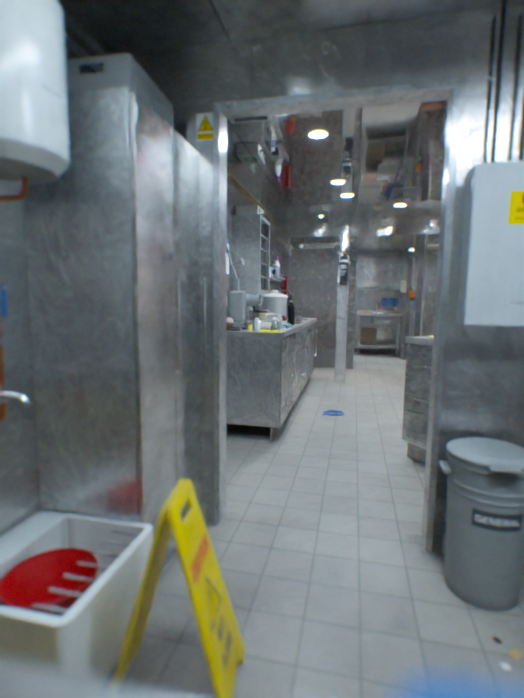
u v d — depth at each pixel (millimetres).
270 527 2113
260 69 1850
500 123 1670
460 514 1588
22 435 1543
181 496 1160
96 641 1192
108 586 1239
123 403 1513
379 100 1804
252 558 1858
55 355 1553
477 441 1679
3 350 1445
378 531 2088
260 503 2362
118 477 1553
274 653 1359
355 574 1757
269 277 4866
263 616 1518
